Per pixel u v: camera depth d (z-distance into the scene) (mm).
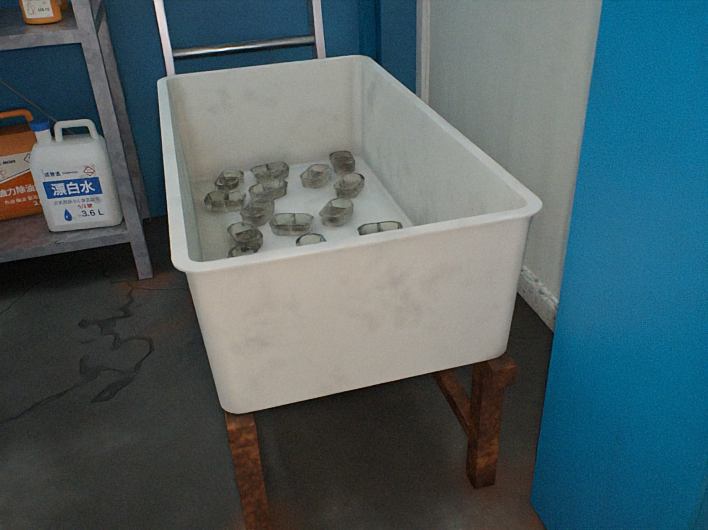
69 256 1958
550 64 1410
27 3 1517
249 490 1033
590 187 814
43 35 1473
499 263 922
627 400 816
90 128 1684
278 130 1624
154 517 1162
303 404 1388
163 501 1191
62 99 1904
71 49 1847
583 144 813
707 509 742
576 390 933
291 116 1616
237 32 1942
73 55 1856
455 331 969
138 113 1980
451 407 1230
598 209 806
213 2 1885
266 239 1359
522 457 1243
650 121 689
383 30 2053
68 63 1862
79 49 1852
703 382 679
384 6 2018
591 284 849
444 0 1885
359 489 1196
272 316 865
